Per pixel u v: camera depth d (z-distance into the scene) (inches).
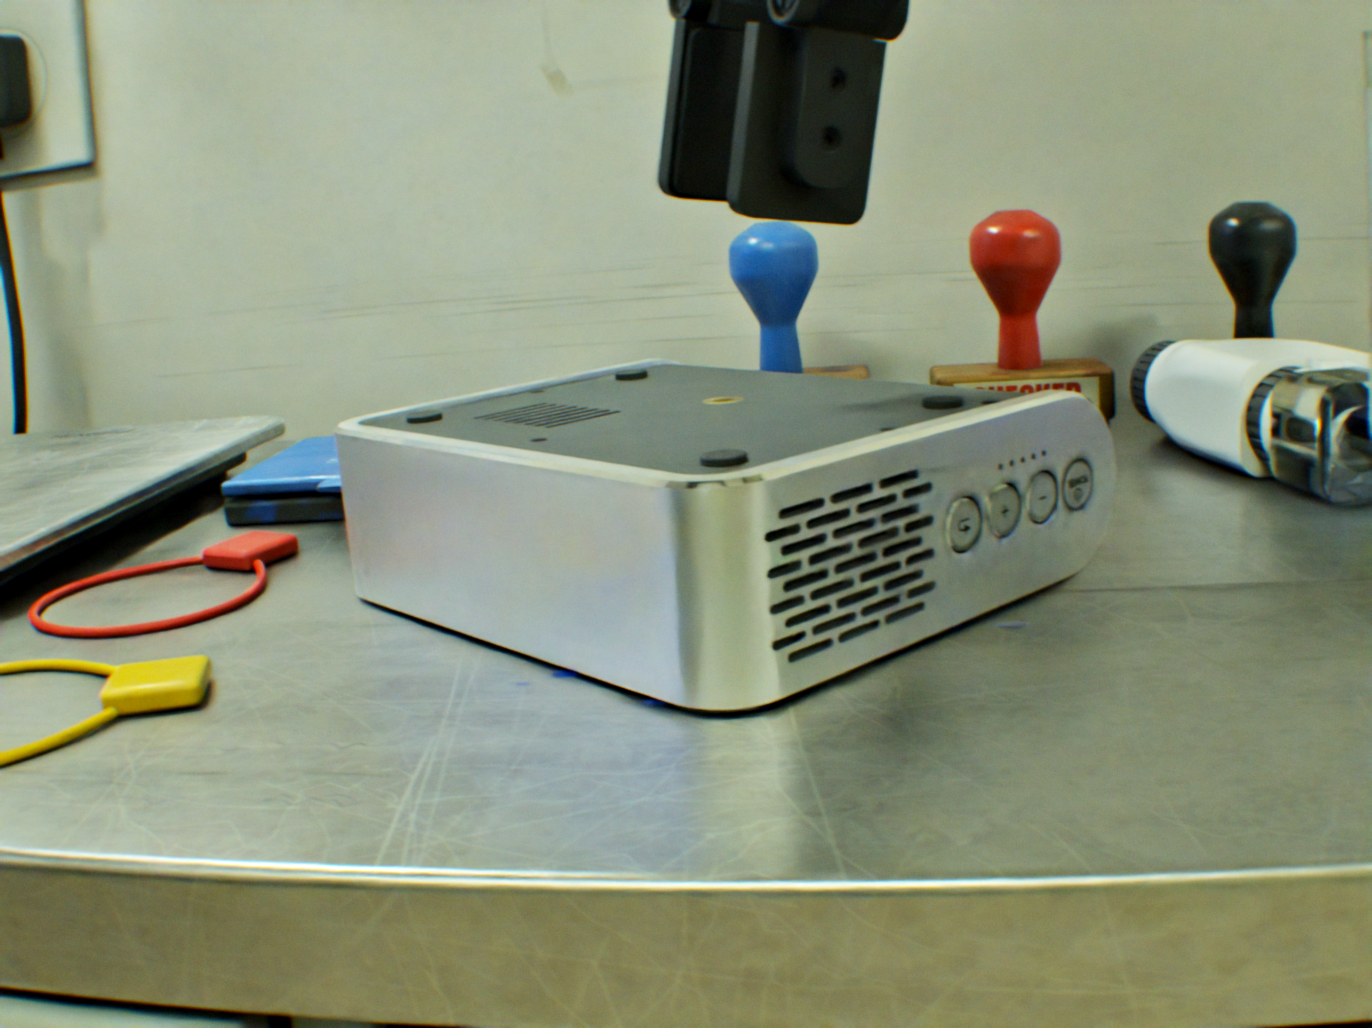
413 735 10.64
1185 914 7.77
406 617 13.58
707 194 12.87
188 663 11.90
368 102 22.68
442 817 9.21
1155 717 9.84
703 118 12.61
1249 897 7.69
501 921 8.43
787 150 11.59
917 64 21.27
